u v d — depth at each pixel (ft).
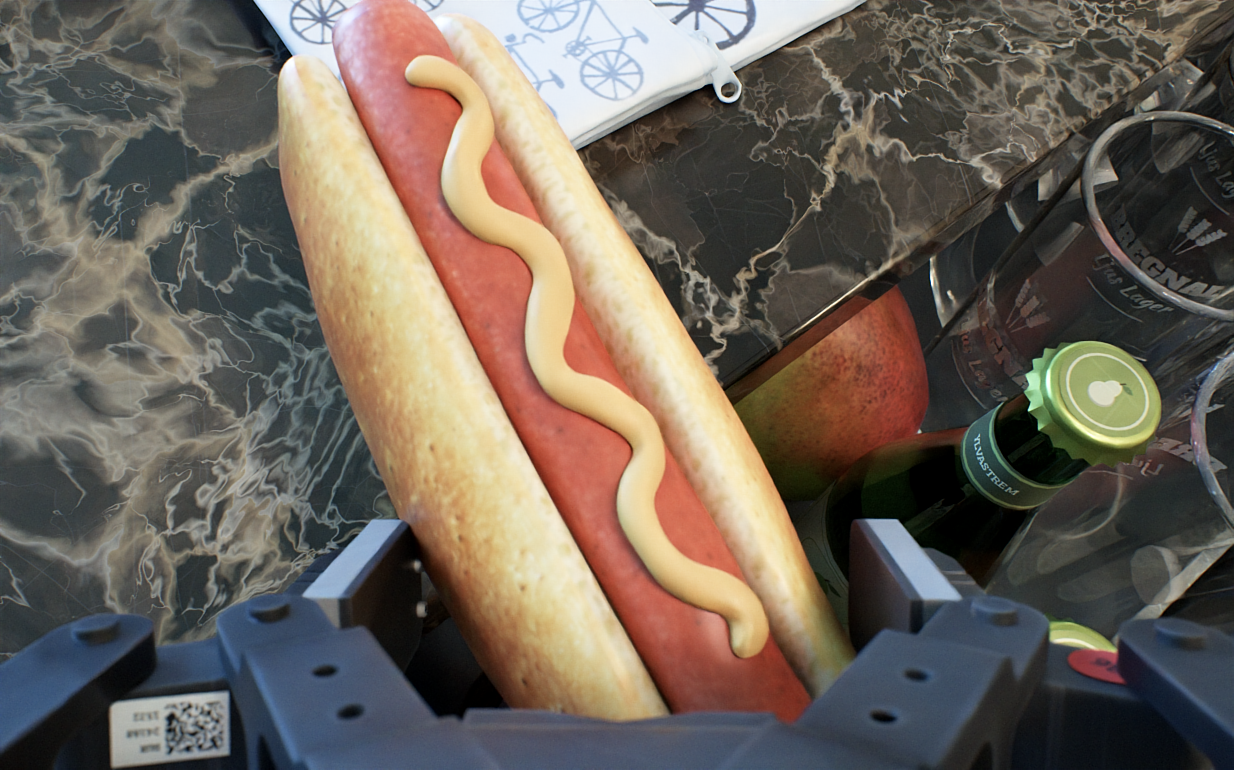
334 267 0.515
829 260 0.924
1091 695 0.348
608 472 0.466
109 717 0.359
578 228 0.520
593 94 0.900
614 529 0.460
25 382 0.793
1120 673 0.355
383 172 0.515
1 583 0.725
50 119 0.904
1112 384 0.749
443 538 0.486
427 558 0.509
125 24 0.960
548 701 0.462
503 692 0.493
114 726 0.359
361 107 0.527
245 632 0.371
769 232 0.931
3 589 0.723
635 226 0.918
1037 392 0.756
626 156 0.952
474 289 0.496
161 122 0.915
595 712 0.442
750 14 1.009
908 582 0.420
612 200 0.928
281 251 0.869
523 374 0.484
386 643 0.468
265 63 0.957
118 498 0.760
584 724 0.312
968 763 0.271
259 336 0.831
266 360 0.822
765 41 1.003
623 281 0.514
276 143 0.918
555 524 0.460
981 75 1.047
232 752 0.374
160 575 0.739
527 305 0.490
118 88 0.926
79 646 0.361
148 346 0.817
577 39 0.934
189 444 0.784
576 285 0.525
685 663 0.444
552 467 0.477
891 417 1.206
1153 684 0.333
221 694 0.369
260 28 0.975
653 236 0.915
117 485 0.764
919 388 1.229
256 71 0.951
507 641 0.472
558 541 0.456
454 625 1.351
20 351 0.804
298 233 0.539
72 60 0.935
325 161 0.509
